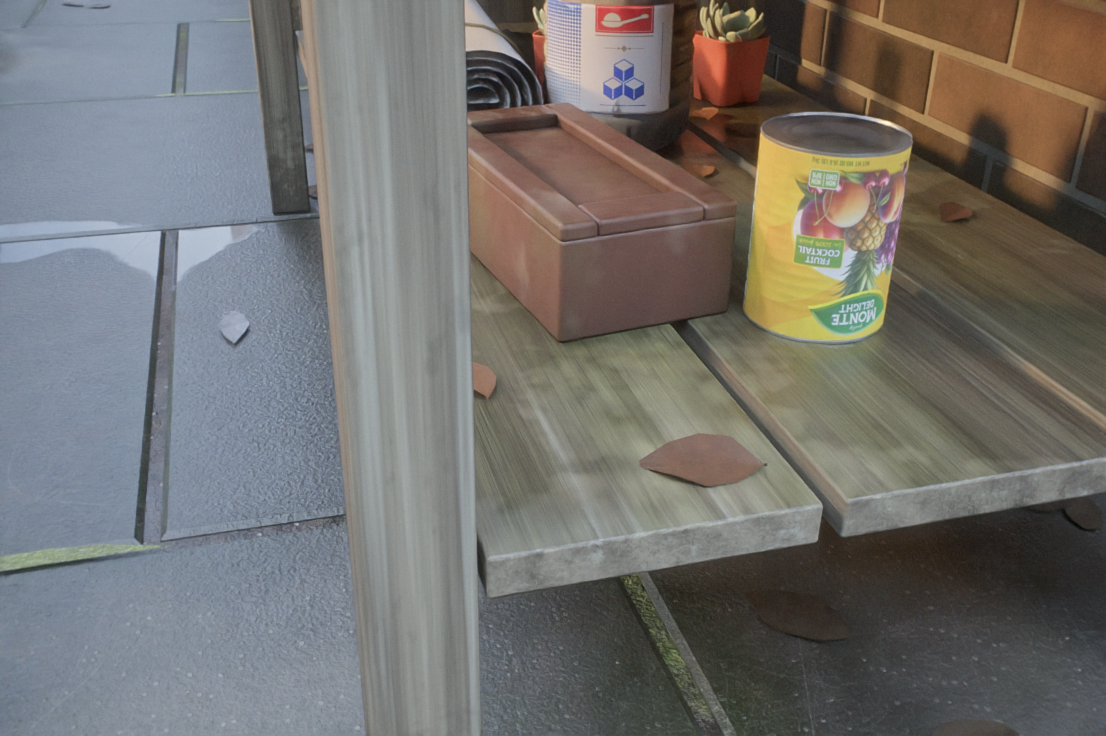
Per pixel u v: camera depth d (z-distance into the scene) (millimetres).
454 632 422
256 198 1344
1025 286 648
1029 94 977
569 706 618
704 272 587
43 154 1481
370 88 321
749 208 758
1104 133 897
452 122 332
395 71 321
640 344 571
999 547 755
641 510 441
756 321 592
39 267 1147
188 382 937
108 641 658
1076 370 555
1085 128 922
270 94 1235
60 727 598
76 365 959
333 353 391
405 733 439
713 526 436
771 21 1427
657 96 828
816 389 533
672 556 437
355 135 326
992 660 657
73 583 704
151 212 1295
